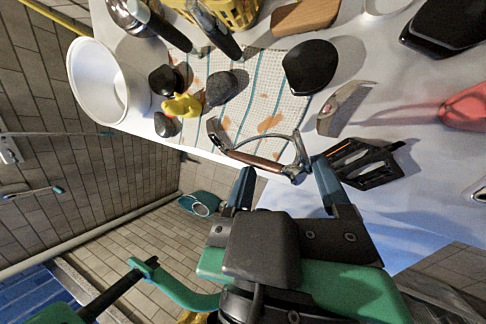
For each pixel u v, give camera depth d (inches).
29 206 30.35
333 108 9.56
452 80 7.33
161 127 14.94
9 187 25.85
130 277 9.42
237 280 2.14
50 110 26.64
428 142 8.49
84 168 35.42
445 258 38.38
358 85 8.79
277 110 11.06
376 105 8.80
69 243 38.42
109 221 48.60
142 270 9.72
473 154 7.96
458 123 6.86
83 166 35.05
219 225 3.24
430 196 9.36
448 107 7.13
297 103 10.33
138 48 14.07
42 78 24.29
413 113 8.30
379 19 7.44
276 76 10.25
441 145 8.32
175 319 30.95
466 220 9.09
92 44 12.47
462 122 6.60
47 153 28.91
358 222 2.19
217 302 9.69
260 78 10.71
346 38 8.27
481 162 7.95
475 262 36.11
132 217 52.11
